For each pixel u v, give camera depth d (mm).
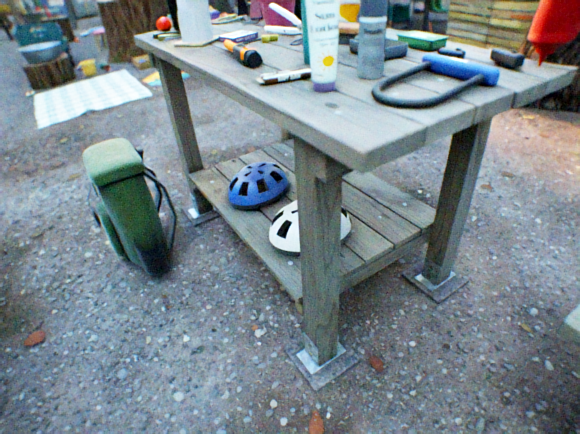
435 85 673
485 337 1100
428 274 1270
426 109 581
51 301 1335
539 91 686
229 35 1098
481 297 1225
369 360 1067
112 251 1545
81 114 2982
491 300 1209
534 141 2112
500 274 1297
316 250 780
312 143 578
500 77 703
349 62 831
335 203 737
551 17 682
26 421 975
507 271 1309
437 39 863
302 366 1063
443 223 1132
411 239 1158
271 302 1268
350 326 1170
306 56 820
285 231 1198
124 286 1378
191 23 1056
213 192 1420
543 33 700
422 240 1193
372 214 1241
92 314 1276
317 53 634
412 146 535
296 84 725
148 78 3660
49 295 1362
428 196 1717
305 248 822
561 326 626
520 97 650
